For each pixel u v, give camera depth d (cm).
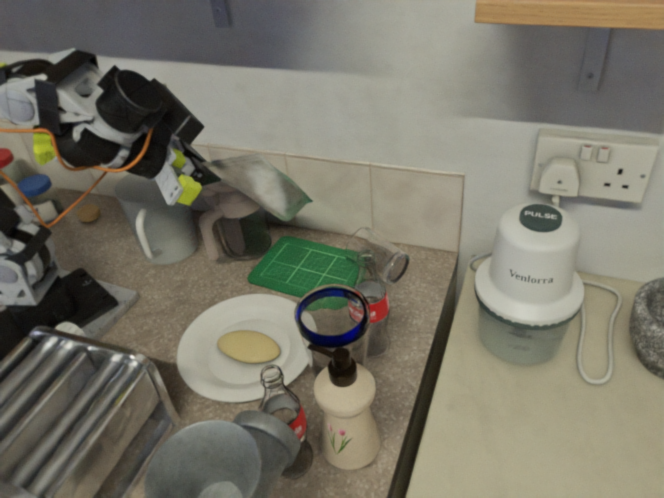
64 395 66.2
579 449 67.0
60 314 85.8
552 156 77.3
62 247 106.1
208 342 83.9
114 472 69.4
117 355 66.8
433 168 88.3
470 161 85.3
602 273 89.5
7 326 86.9
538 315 69.9
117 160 67.4
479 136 82.3
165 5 86.8
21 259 77.0
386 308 74.9
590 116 75.0
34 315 82.8
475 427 70.3
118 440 63.0
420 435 85.9
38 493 55.9
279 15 81.3
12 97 60.1
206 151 101.2
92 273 99.5
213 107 95.7
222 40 87.1
